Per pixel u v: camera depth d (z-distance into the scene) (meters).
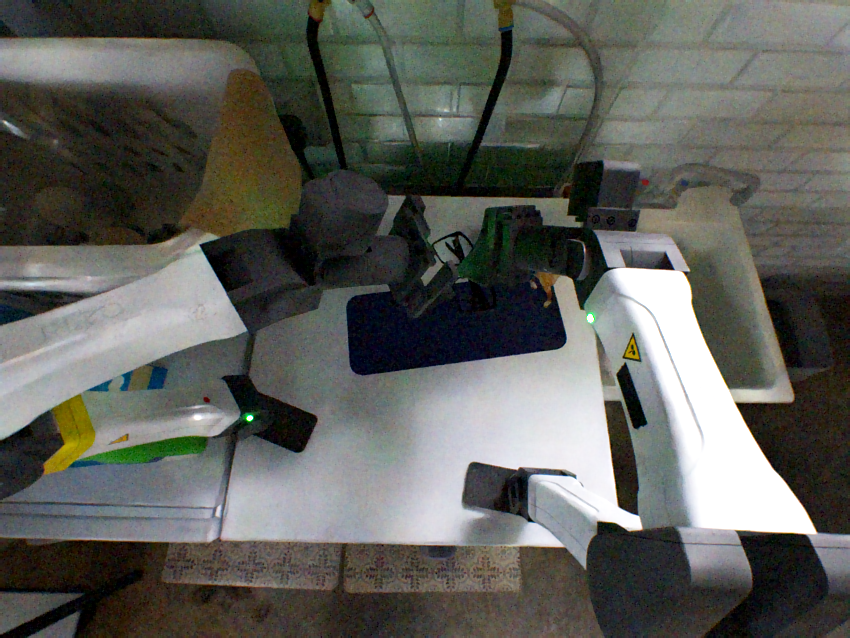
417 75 0.680
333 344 0.656
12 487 0.261
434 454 0.595
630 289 0.252
